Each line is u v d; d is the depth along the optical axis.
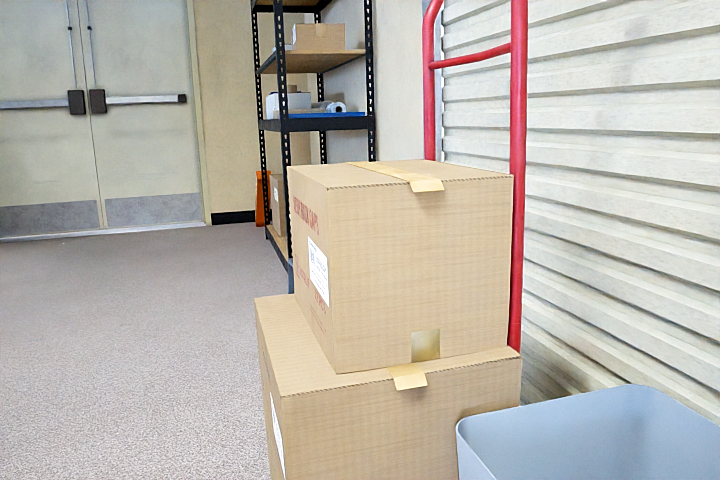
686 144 0.882
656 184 0.954
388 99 2.489
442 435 0.841
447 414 0.835
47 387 1.730
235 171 4.383
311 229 0.888
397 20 2.282
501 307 0.862
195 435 1.448
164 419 1.530
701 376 0.876
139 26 4.085
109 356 1.961
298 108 3.161
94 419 1.534
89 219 4.273
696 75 0.835
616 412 0.881
